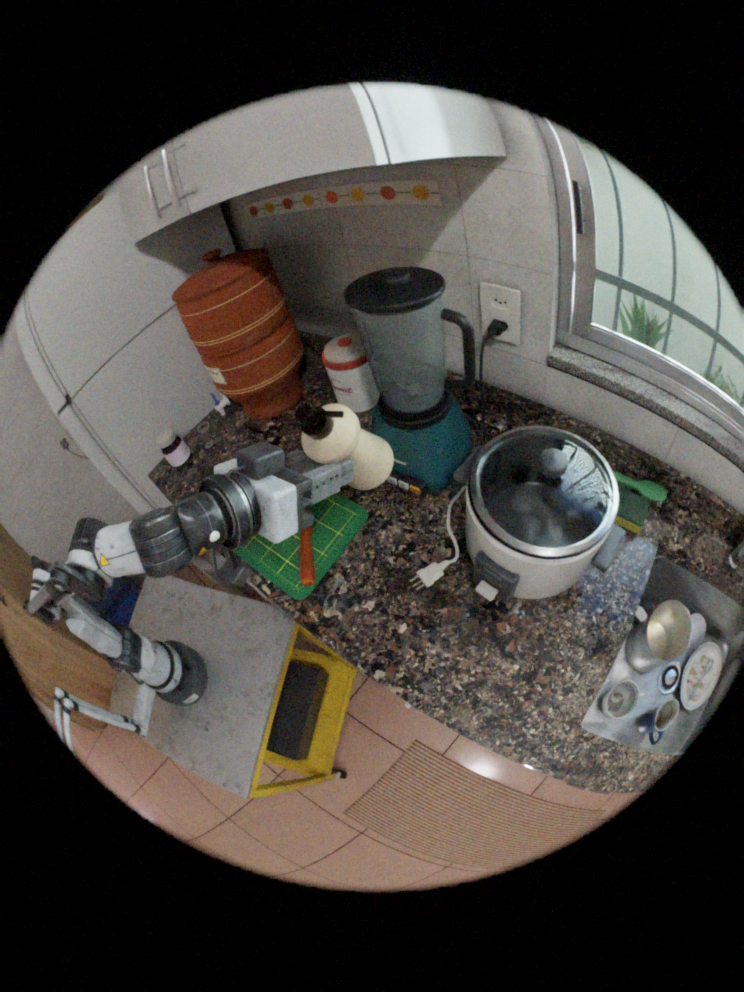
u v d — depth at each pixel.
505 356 0.728
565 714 0.463
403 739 1.214
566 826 0.738
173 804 1.000
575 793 0.871
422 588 0.648
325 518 0.765
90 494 1.399
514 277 0.571
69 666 0.993
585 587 0.583
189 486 0.899
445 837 0.884
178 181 0.352
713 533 0.553
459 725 0.496
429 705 0.526
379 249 0.699
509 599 0.563
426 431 0.658
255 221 0.810
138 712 0.588
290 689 1.107
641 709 0.550
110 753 1.154
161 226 0.482
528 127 0.269
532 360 0.690
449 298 0.703
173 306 0.854
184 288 0.672
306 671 1.139
